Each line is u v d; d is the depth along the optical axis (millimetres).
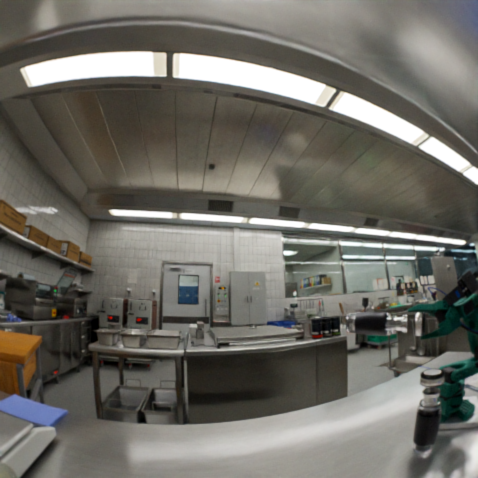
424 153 2329
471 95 64
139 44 1170
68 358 2251
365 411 442
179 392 1286
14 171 1797
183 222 4793
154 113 2174
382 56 63
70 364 2272
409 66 63
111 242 4343
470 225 5781
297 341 1667
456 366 302
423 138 2061
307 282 6922
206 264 4739
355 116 1927
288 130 2542
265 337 1703
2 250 1710
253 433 410
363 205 4626
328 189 3980
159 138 2588
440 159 2366
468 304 298
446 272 2637
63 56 1048
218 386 1345
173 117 2270
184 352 1365
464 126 86
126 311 3680
